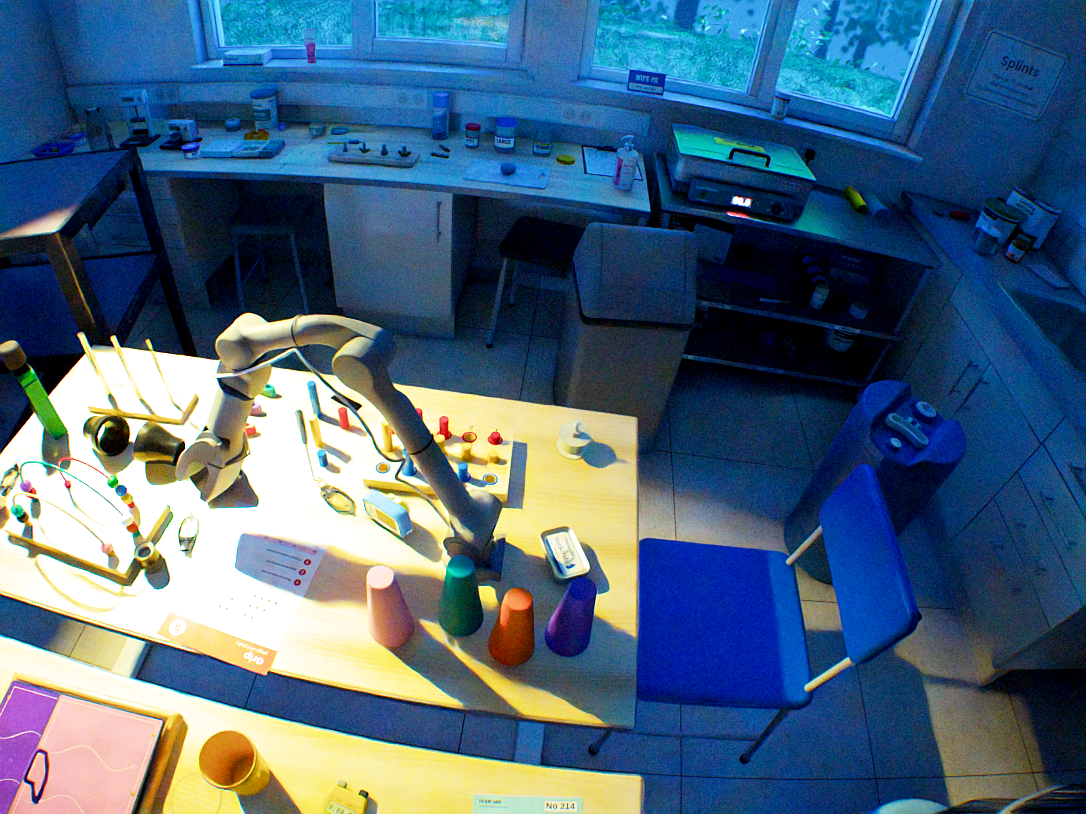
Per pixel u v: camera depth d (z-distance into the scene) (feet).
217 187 8.413
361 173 6.925
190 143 7.155
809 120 7.692
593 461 4.184
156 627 3.001
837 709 5.293
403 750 2.555
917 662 5.663
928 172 7.620
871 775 4.807
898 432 5.232
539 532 3.737
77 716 2.333
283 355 2.733
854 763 4.896
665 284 5.977
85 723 2.318
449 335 8.807
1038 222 6.581
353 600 3.289
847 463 5.488
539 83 7.627
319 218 9.361
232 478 3.341
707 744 5.037
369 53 7.740
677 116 7.719
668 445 7.697
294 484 3.818
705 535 6.743
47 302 5.355
